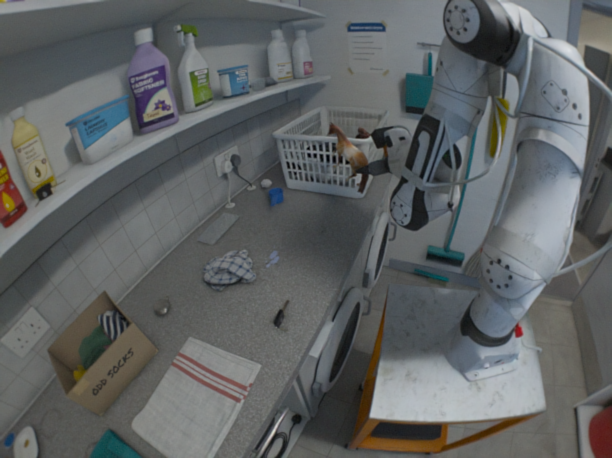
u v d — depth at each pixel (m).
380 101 1.313
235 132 1.064
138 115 0.509
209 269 0.730
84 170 0.402
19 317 0.336
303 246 0.852
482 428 0.891
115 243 0.650
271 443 0.949
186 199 0.903
